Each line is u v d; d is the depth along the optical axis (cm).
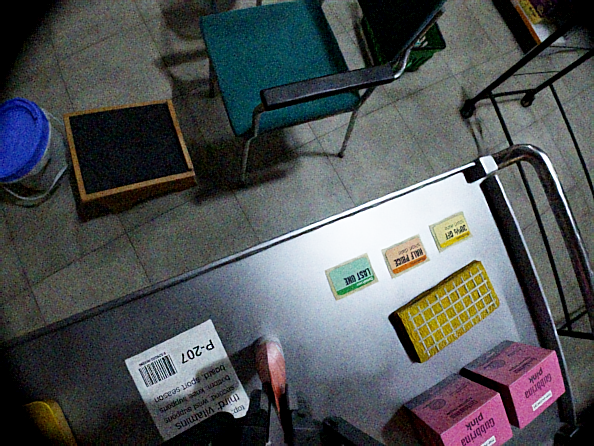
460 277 35.7
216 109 128.8
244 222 123.1
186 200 120.3
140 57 126.4
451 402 30.1
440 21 161.6
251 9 88.4
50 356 27.8
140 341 29.9
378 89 145.3
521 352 32.8
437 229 37.9
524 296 39.0
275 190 127.6
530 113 162.8
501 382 29.3
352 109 94.4
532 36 160.8
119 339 29.5
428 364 35.0
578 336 115.2
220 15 86.2
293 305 33.3
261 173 127.7
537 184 154.8
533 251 147.2
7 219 105.3
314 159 133.1
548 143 161.8
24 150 89.4
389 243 36.6
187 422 29.3
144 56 126.8
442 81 153.7
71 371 28.0
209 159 124.7
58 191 111.3
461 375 35.6
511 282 39.0
